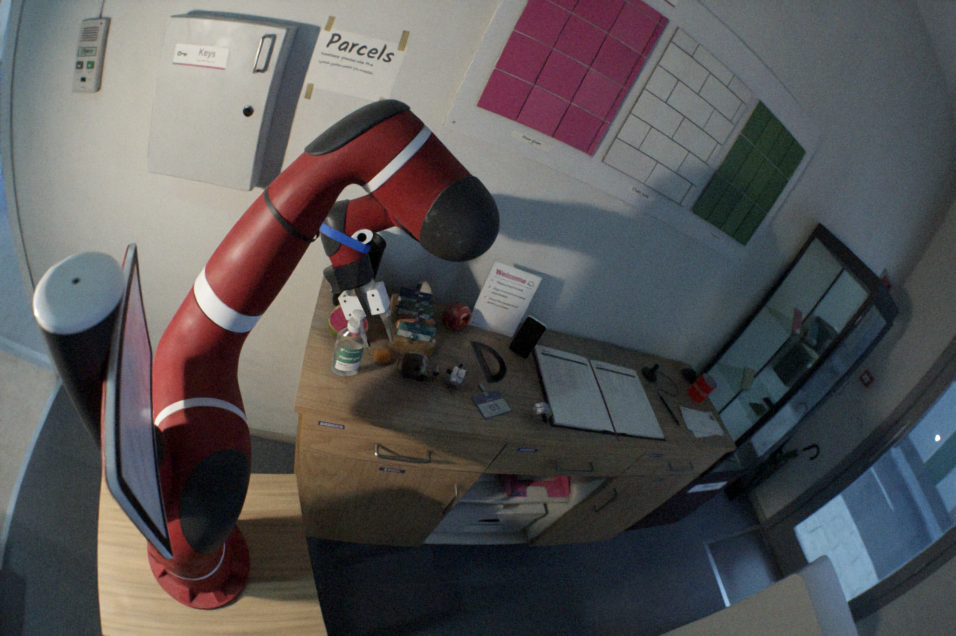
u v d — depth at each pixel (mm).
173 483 324
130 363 244
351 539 1319
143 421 266
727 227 1199
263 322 1179
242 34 571
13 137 454
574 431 1071
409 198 428
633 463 1228
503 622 1389
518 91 844
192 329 416
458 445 964
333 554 1336
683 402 1428
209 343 429
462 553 1579
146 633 343
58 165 612
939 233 1439
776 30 755
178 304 1057
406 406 901
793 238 1311
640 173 1032
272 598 529
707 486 1762
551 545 1777
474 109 867
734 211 1159
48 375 1047
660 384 1448
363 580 1310
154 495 243
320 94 782
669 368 1573
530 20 727
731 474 1702
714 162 1039
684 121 935
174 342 409
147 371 322
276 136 821
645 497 1490
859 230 1339
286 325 1205
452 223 446
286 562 594
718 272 1367
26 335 1044
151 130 633
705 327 1563
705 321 1537
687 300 1436
